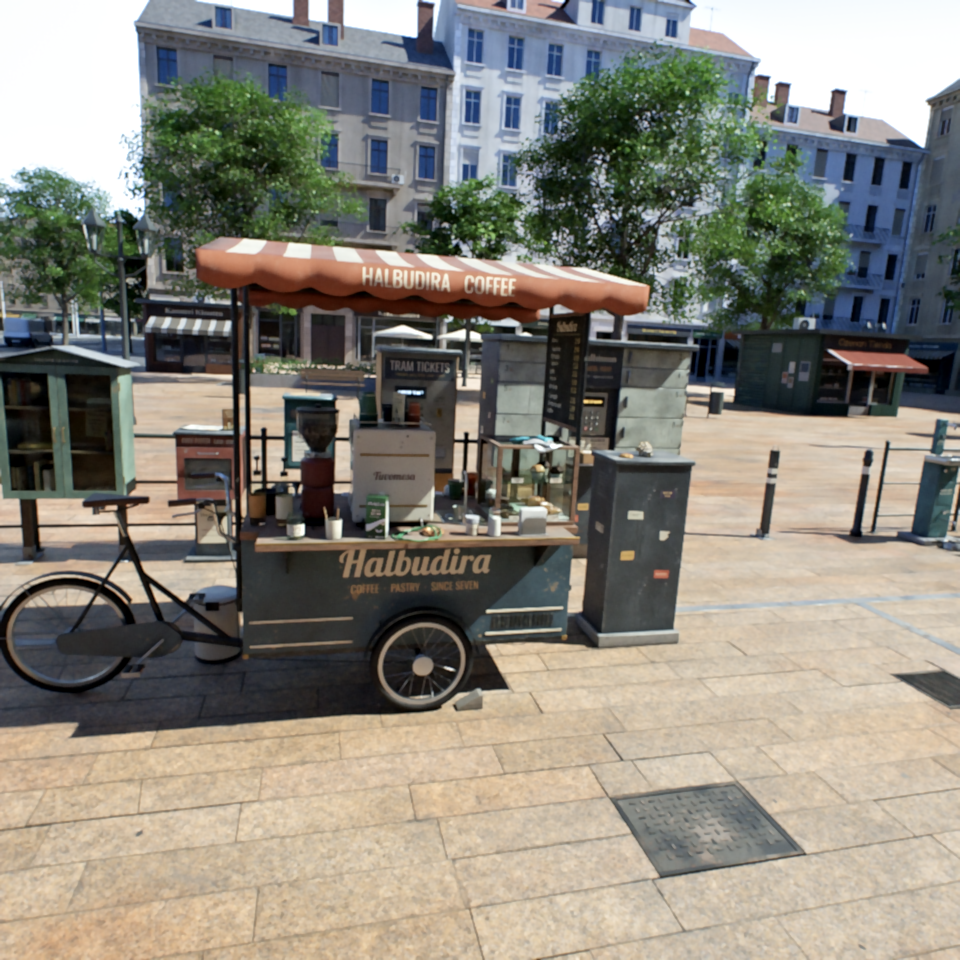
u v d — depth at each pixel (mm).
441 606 3307
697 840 2525
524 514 3127
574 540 3123
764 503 6875
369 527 2954
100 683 3313
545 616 3459
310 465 3088
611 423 5719
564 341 3579
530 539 3068
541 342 5303
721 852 2470
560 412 3634
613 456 4040
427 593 3275
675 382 5735
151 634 3270
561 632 3500
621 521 4014
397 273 2596
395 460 3101
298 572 3100
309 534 2983
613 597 4105
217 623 3628
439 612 3199
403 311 4029
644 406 5707
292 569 3090
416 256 3207
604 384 5583
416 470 3135
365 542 2882
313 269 2521
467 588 3322
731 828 2599
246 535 2970
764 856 2457
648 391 5688
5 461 4794
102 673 3314
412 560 3223
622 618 4150
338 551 3126
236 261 2451
